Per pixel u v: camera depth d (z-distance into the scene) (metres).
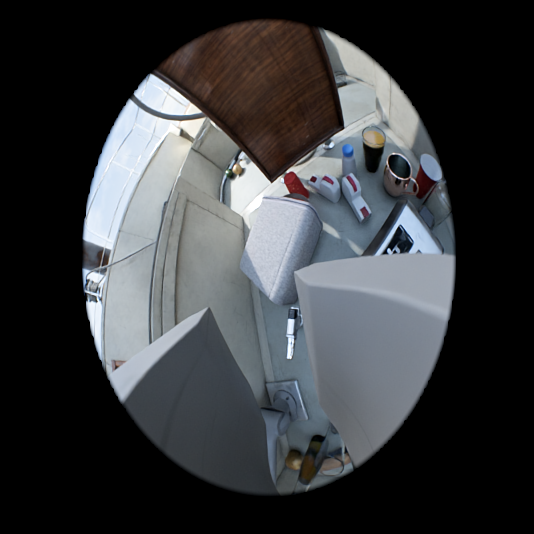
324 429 0.224
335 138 0.392
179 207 0.333
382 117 0.227
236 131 0.273
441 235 0.108
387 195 0.250
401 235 0.130
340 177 0.366
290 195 0.415
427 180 0.106
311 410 0.276
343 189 0.330
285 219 0.326
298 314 0.275
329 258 0.360
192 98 0.149
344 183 0.297
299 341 0.369
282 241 0.318
